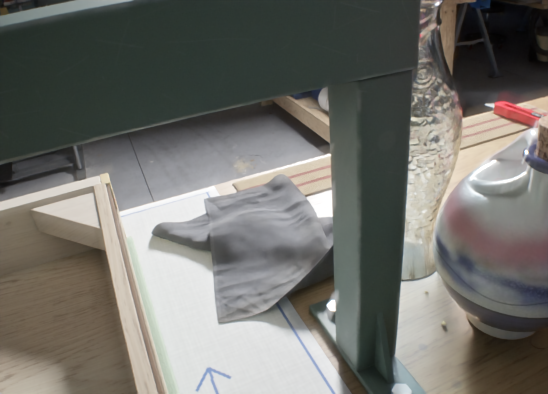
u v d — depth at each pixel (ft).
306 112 9.007
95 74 0.689
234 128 10.320
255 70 0.786
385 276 1.170
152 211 2.188
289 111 9.793
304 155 8.928
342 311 1.289
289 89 0.826
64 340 1.262
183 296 1.678
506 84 11.477
